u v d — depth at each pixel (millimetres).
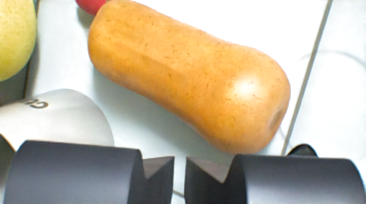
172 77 344
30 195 94
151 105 412
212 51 340
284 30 362
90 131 404
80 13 421
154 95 357
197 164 148
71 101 411
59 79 440
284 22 361
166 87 347
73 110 403
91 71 427
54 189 94
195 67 338
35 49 444
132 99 417
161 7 394
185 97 342
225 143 335
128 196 95
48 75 444
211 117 331
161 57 347
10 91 462
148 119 415
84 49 426
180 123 405
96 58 371
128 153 98
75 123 395
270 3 363
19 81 456
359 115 354
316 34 355
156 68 348
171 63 344
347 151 361
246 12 370
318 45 356
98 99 429
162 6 393
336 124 360
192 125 349
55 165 96
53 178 95
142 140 420
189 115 345
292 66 365
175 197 418
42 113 380
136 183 102
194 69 338
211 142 344
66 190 94
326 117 362
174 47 346
